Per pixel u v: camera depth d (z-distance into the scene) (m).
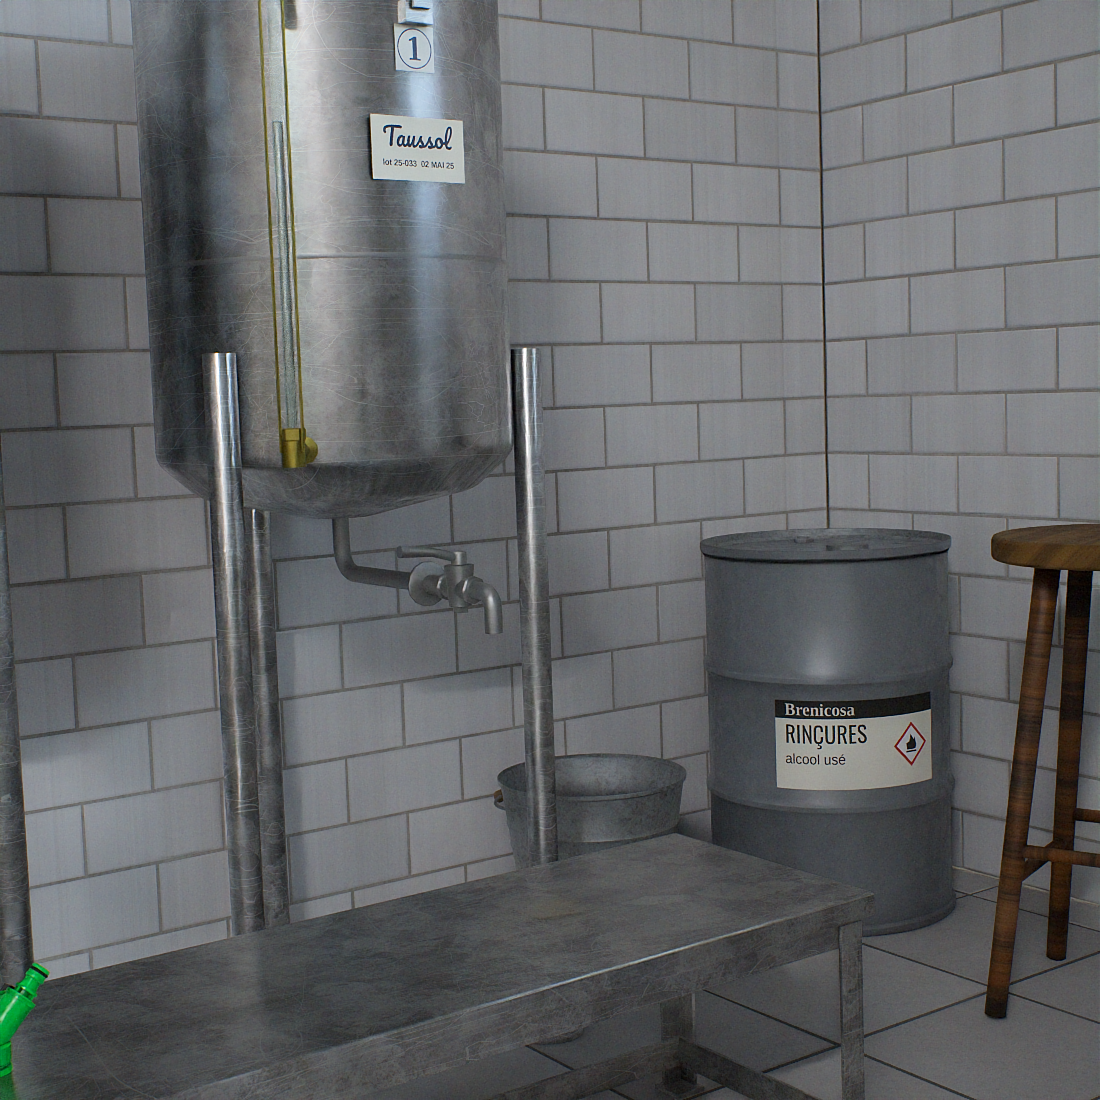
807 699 2.473
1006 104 2.623
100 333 2.210
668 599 2.805
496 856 2.628
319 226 1.834
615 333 2.710
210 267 1.866
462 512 2.556
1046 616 2.117
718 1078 1.922
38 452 2.170
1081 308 2.541
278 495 1.907
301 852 2.425
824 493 3.005
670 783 2.531
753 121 2.859
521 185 2.588
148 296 1.980
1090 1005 2.191
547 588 2.107
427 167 1.874
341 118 1.828
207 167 1.854
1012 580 2.690
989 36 2.640
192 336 1.891
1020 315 2.634
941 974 2.325
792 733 2.487
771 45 2.875
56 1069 1.332
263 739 2.285
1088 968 2.329
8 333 2.139
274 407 1.855
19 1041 1.394
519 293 2.596
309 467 1.863
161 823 2.296
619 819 2.352
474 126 1.931
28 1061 1.351
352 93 1.830
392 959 1.566
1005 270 2.652
